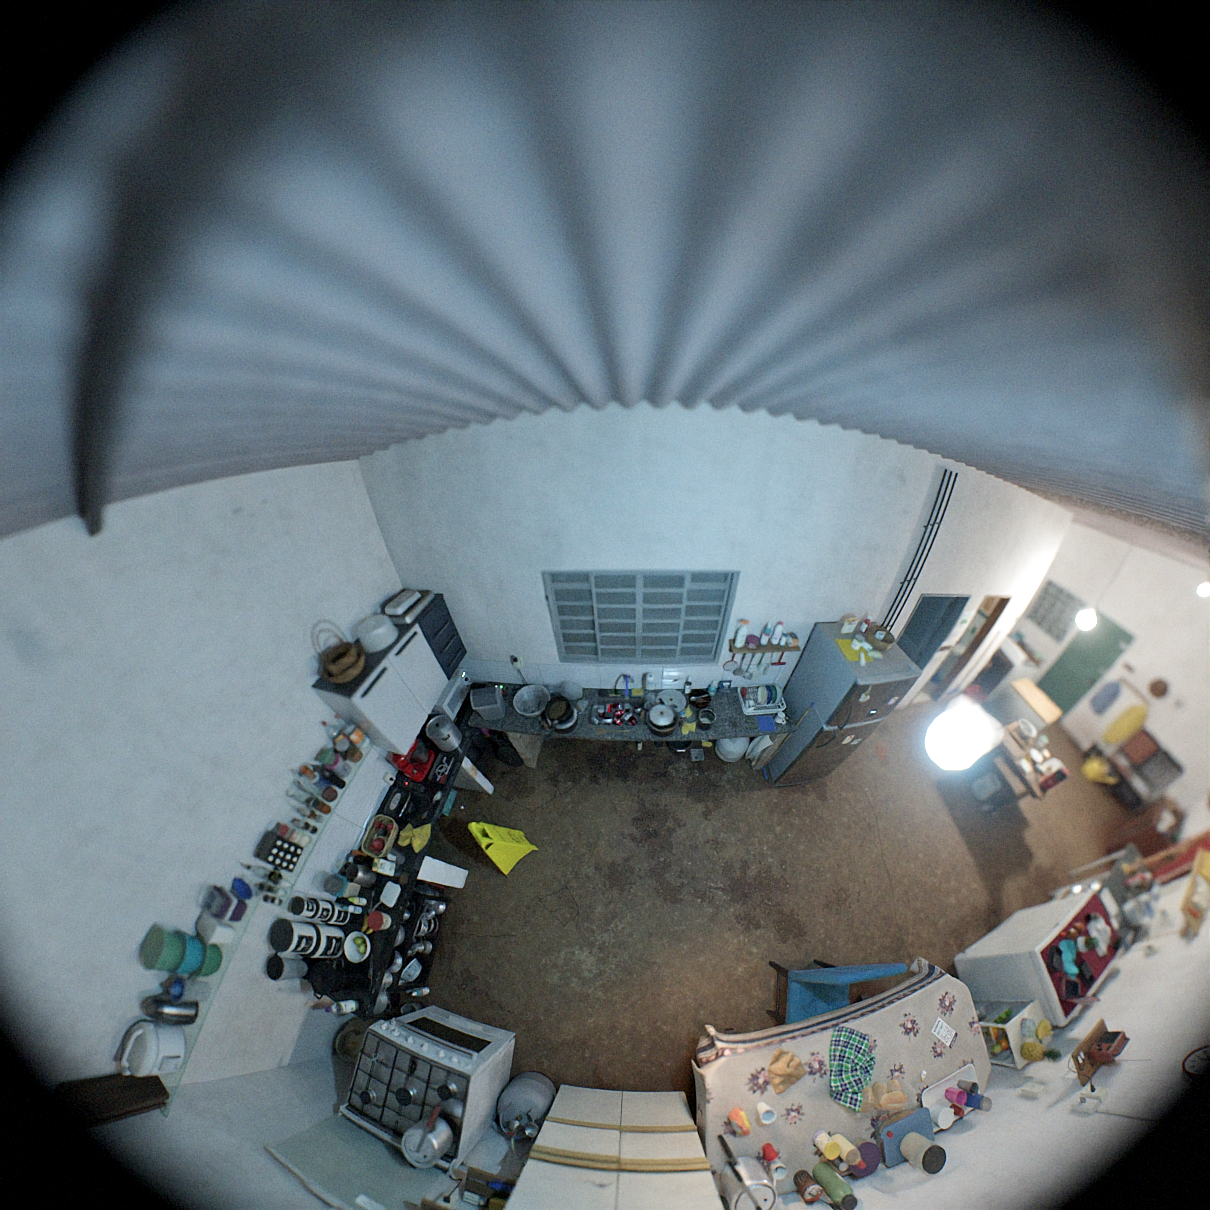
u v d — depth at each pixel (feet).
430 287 0.872
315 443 2.828
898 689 4.975
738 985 3.351
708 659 8.201
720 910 5.152
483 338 1.555
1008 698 0.665
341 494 4.790
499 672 8.845
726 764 9.204
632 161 0.346
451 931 4.451
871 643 5.700
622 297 1.210
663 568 6.436
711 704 8.131
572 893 5.816
